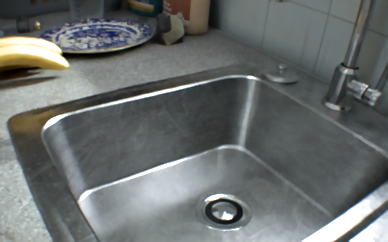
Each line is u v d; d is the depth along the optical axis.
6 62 0.478
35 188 0.338
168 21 0.703
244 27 0.768
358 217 0.332
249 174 0.626
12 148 0.396
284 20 0.662
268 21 0.700
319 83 0.607
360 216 0.334
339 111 0.521
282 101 0.576
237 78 0.614
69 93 0.524
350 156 0.487
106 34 0.756
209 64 0.651
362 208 0.344
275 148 0.620
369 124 0.498
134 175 0.602
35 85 0.541
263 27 0.718
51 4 0.925
